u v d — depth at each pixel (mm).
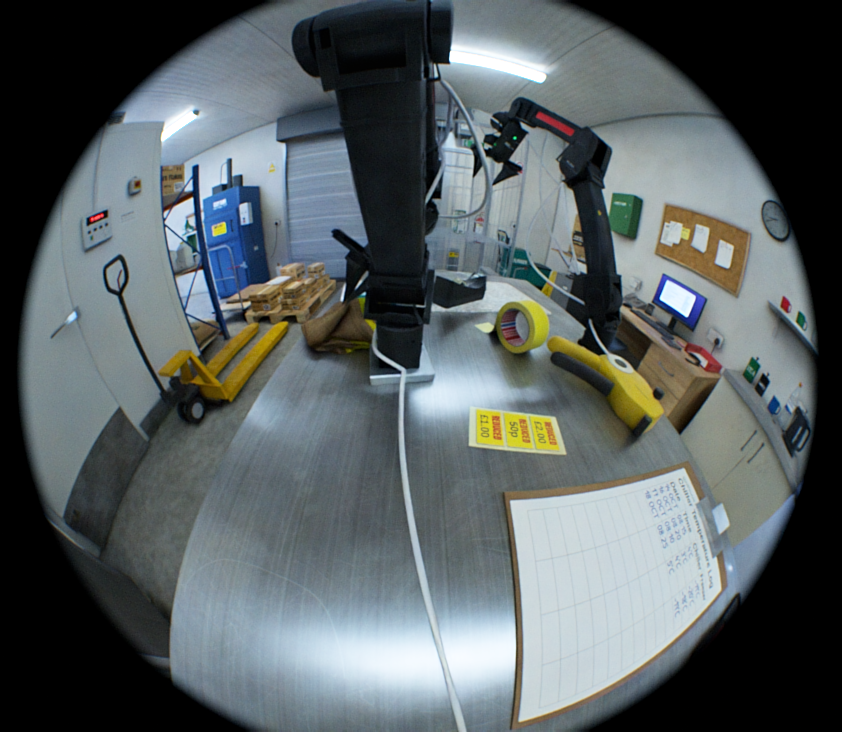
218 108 891
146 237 750
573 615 89
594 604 91
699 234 759
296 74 879
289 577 118
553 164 2425
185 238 2790
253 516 151
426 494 190
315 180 2632
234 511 149
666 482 168
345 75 56
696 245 829
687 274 1022
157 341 1080
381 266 230
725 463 461
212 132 1376
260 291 2262
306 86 1179
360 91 70
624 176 1380
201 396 1252
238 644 55
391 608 111
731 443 450
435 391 299
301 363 331
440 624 102
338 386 296
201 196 2381
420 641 90
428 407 276
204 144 1598
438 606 113
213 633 52
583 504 170
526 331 460
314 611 100
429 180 258
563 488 187
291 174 2517
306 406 263
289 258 3323
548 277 3086
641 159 1033
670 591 64
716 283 726
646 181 1119
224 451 1074
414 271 233
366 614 105
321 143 2275
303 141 2208
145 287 879
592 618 81
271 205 2801
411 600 117
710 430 628
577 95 922
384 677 63
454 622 103
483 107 1878
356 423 250
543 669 55
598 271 323
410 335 280
